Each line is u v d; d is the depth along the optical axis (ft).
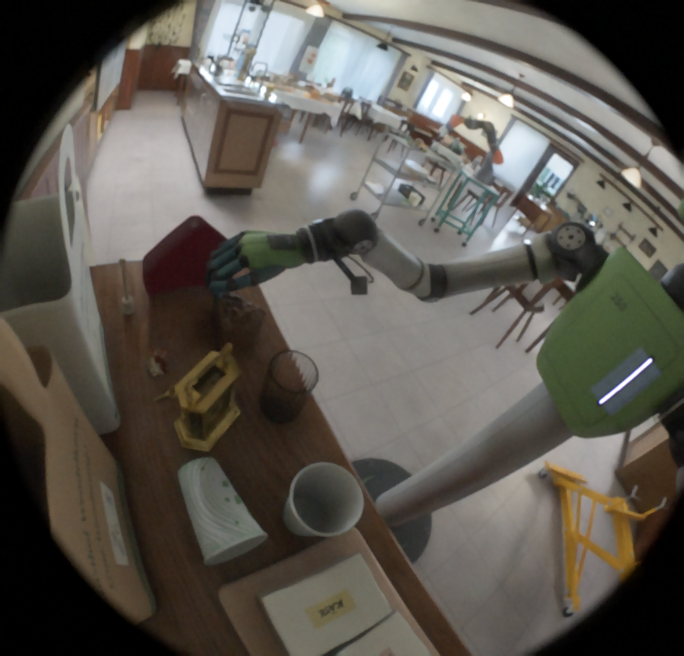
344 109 16.841
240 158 7.518
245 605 0.825
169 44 12.596
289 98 11.597
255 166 7.970
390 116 19.525
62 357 0.677
